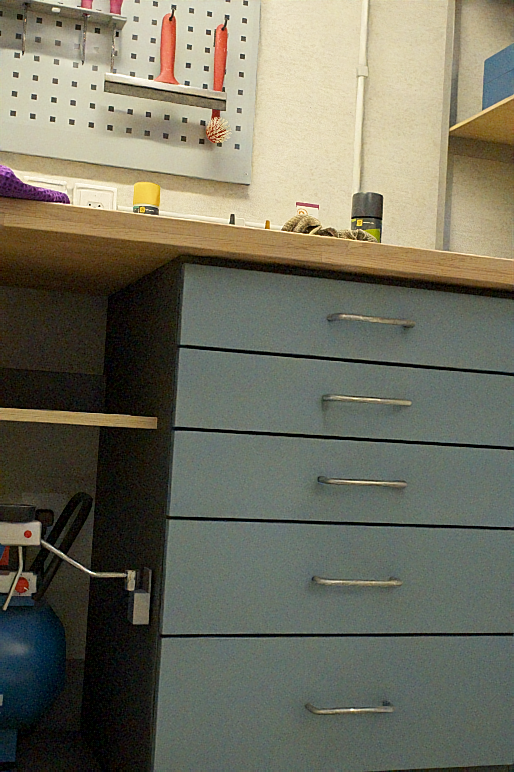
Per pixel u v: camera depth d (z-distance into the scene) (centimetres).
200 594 153.7
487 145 238.2
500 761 168.8
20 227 142.2
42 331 207.0
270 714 156.7
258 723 156.1
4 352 204.5
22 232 145.6
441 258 162.2
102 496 201.7
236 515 155.8
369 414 163.0
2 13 204.2
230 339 156.1
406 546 164.4
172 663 152.2
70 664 207.0
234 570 155.5
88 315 209.9
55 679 178.0
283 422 158.5
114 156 210.5
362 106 228.0
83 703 205.6
